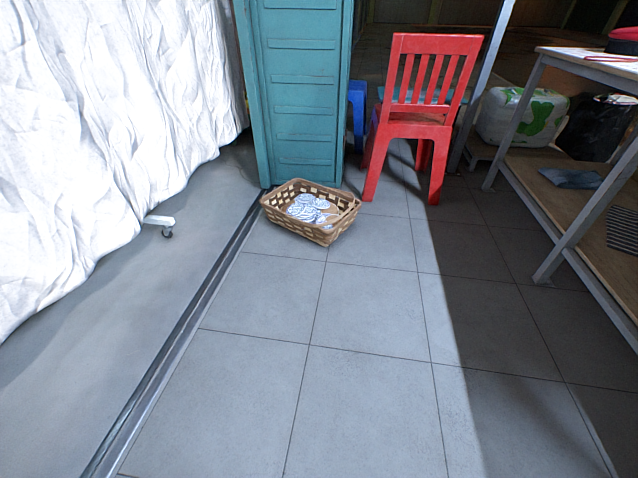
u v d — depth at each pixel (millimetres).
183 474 672
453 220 1487
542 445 727
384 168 1949
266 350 915
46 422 750
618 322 792
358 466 688
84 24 698
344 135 1515
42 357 886
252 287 1117
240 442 723
